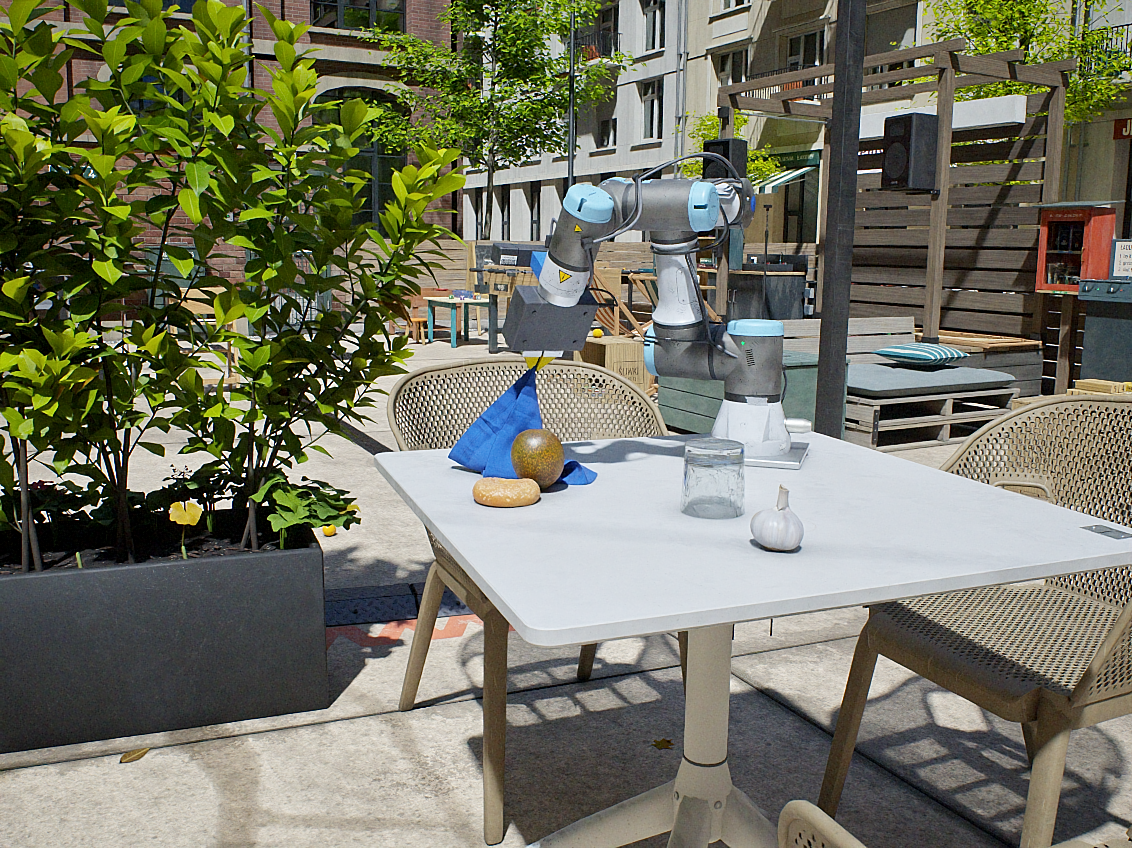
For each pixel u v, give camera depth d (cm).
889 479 146.6
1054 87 726.5
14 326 201.6
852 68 331.5
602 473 148.2
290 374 248.1
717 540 114.8
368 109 231.7
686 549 111.2
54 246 208.5
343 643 272.7
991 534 118.3
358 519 261.4
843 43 331.4
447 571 200.1
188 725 222.2
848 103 333.2
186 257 214.3
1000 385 583.3
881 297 898.5
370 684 247.4
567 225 127.5
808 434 181.8
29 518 216.5
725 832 142.4
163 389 236.2
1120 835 184.2
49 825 183.1
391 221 228.0
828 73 764.8
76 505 240.8
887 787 201.8
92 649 212.0
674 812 144.8
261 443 239.9
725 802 142.1
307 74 191.7
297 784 200.3
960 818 190.5
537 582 99.6
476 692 244.0
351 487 448.9
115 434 211.5
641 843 182.1
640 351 705.6
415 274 234.1
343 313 241.6
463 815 190.4
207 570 218.3
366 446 538.8
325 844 180.1
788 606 96.2
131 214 202.9
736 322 157.5
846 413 550.9
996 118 763.8
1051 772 141.3
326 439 558.6
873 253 902.9
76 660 211.1
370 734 221.8
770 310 977.4
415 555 351.7
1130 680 143.9
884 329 642.3
